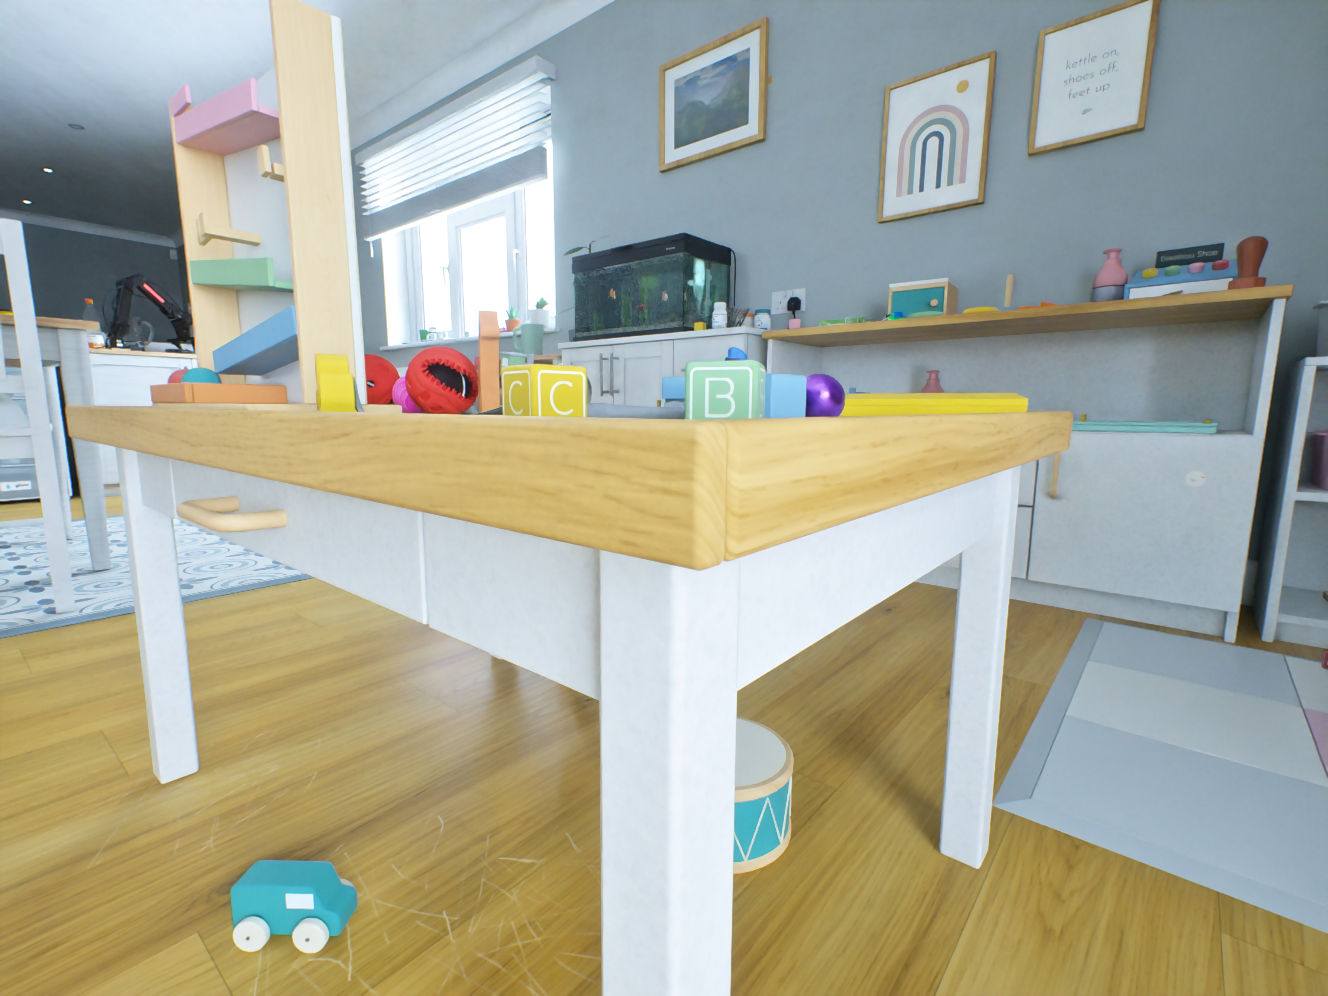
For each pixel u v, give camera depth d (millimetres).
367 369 889
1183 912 654
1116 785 856
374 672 1217
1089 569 1536
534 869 703
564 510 203
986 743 684
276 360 775
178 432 485
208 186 859
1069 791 841
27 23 3219
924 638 1408
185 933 622
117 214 6399
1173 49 1655
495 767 899
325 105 641
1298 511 1575
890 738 983
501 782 864
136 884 685
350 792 842
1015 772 893
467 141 3510
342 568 438
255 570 1956
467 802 820
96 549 1930
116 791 847
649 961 255
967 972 581
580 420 196
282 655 1299
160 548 830
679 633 228
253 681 1178
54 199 5964
